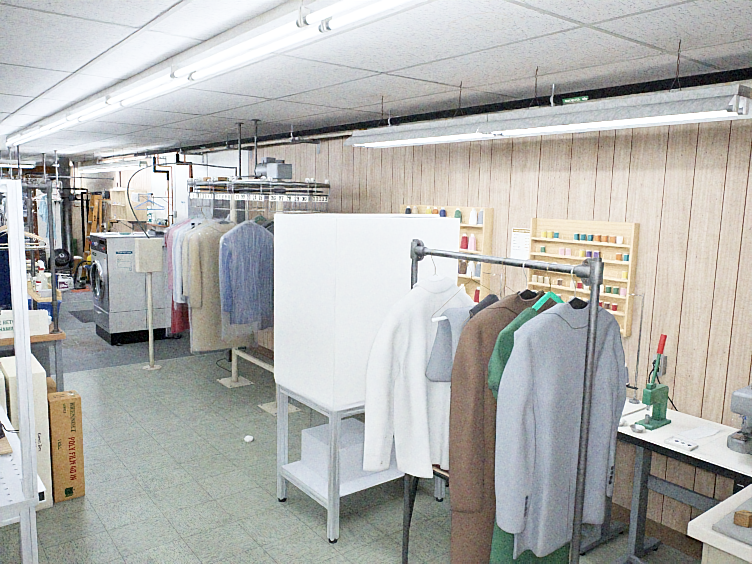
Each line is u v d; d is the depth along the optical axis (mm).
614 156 3435
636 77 3147
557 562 2128
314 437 3550
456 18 2211
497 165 4114
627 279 3381
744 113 2283
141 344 7428
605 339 1993
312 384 3266
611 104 2616
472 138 3499
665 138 3200
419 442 2354
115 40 2668
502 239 4121
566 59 2807
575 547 1922
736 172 2938
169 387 5810
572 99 3288
